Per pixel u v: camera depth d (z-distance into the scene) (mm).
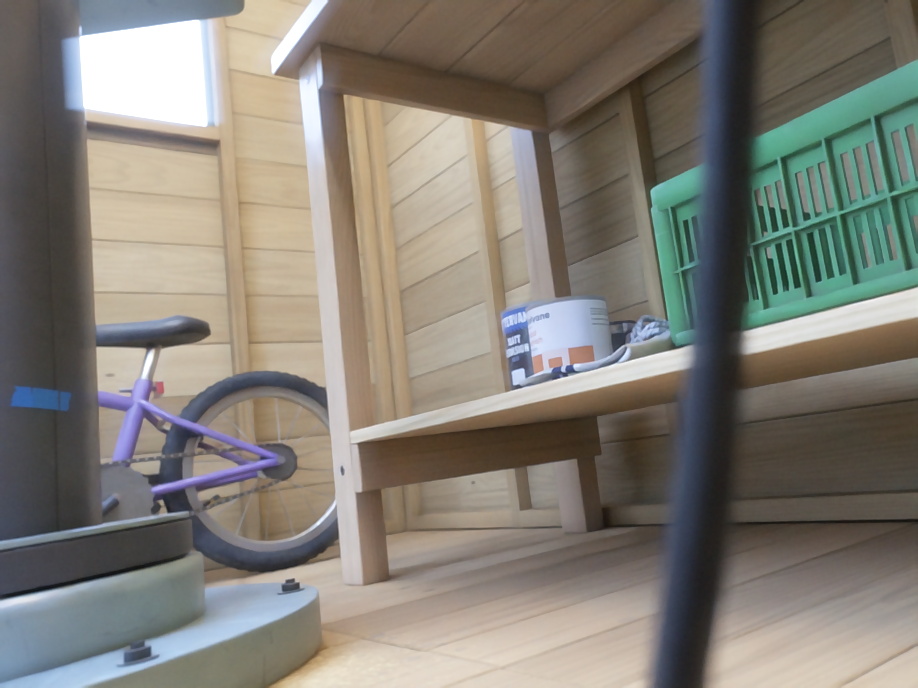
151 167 1860
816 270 932
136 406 1455
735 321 114
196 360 1830
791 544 953
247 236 1969
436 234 1985
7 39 720
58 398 692
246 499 1802
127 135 1843
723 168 118
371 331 2118
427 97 1342
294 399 1647
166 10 1038
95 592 609
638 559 1004
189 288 1855
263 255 1984
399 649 686
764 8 1218
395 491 2037
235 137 2005
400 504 2038
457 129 1909
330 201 1208
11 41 722
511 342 1203
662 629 108
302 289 2030
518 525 1656
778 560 858
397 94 1304
